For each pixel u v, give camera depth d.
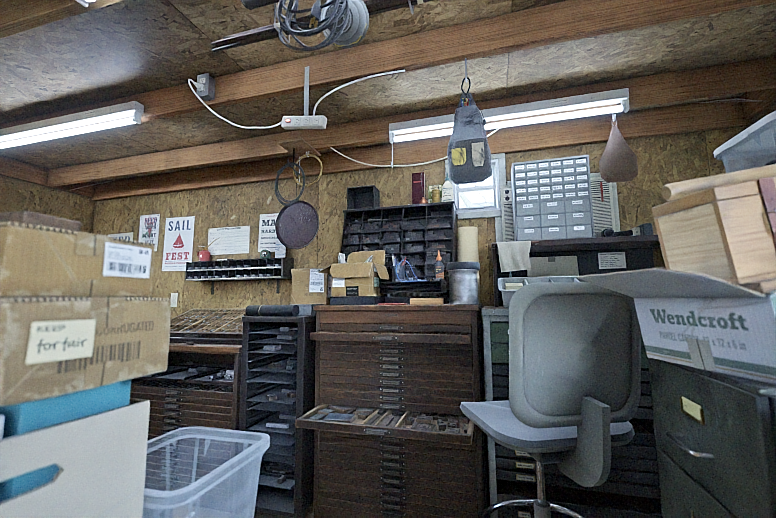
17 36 1.463
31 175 2.817
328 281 2.303
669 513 0.861
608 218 2.045
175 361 2.578
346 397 1.871
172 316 2.911
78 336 0.477
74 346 0.472
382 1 1.013
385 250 2.225
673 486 0.836
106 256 0.538
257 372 2.074
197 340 2.180
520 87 1.855
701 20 1.415
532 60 1.644
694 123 2.000
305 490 1.847
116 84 1.794
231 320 2.435
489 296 2.241
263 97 1.675
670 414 0.835
